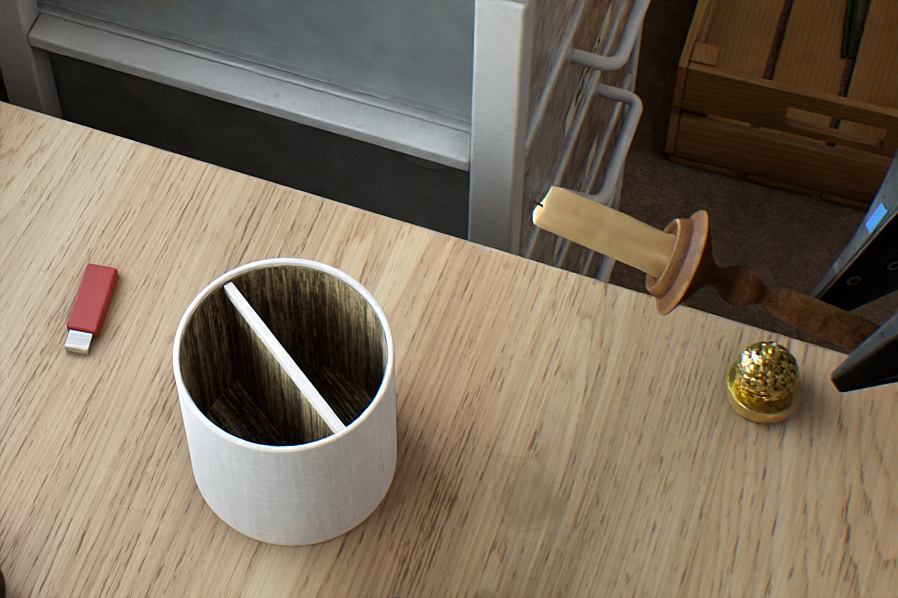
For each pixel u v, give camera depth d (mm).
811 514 1060
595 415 1107
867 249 738
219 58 1368
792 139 1989
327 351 1124
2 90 1643
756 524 1060
